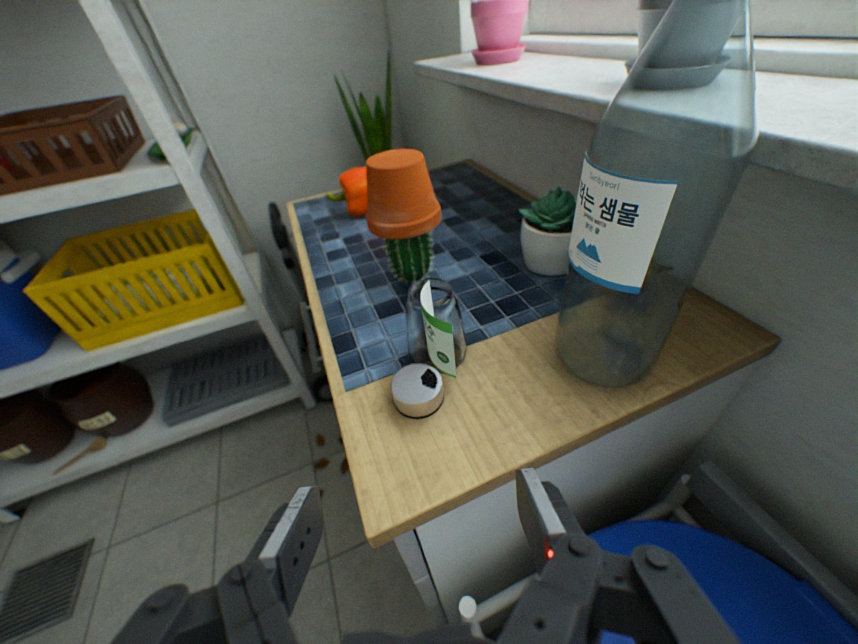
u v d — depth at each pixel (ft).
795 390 1.196
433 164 3.584
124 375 3.770
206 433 4.313
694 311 1.306
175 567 3.254
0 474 3.709
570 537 0.346
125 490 3.863
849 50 1.020
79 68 2.915
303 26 3.291
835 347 1.060
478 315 1.399
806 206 1.018
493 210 2.074
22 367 3.043
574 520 0.389
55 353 3.142
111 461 3.767
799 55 1.098
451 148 3.076
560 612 0.259
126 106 2.934
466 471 0.944
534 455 0.959
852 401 1.063
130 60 2.139
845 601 1.064
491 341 1.291
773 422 1.297
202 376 4.236
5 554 3.483
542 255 1.460
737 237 1.211
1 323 2.858
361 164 4.187
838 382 1.080
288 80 3.477
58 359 3.077
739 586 1.138
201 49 3.122
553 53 1.994
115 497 3.814
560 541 0.342
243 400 4.120
